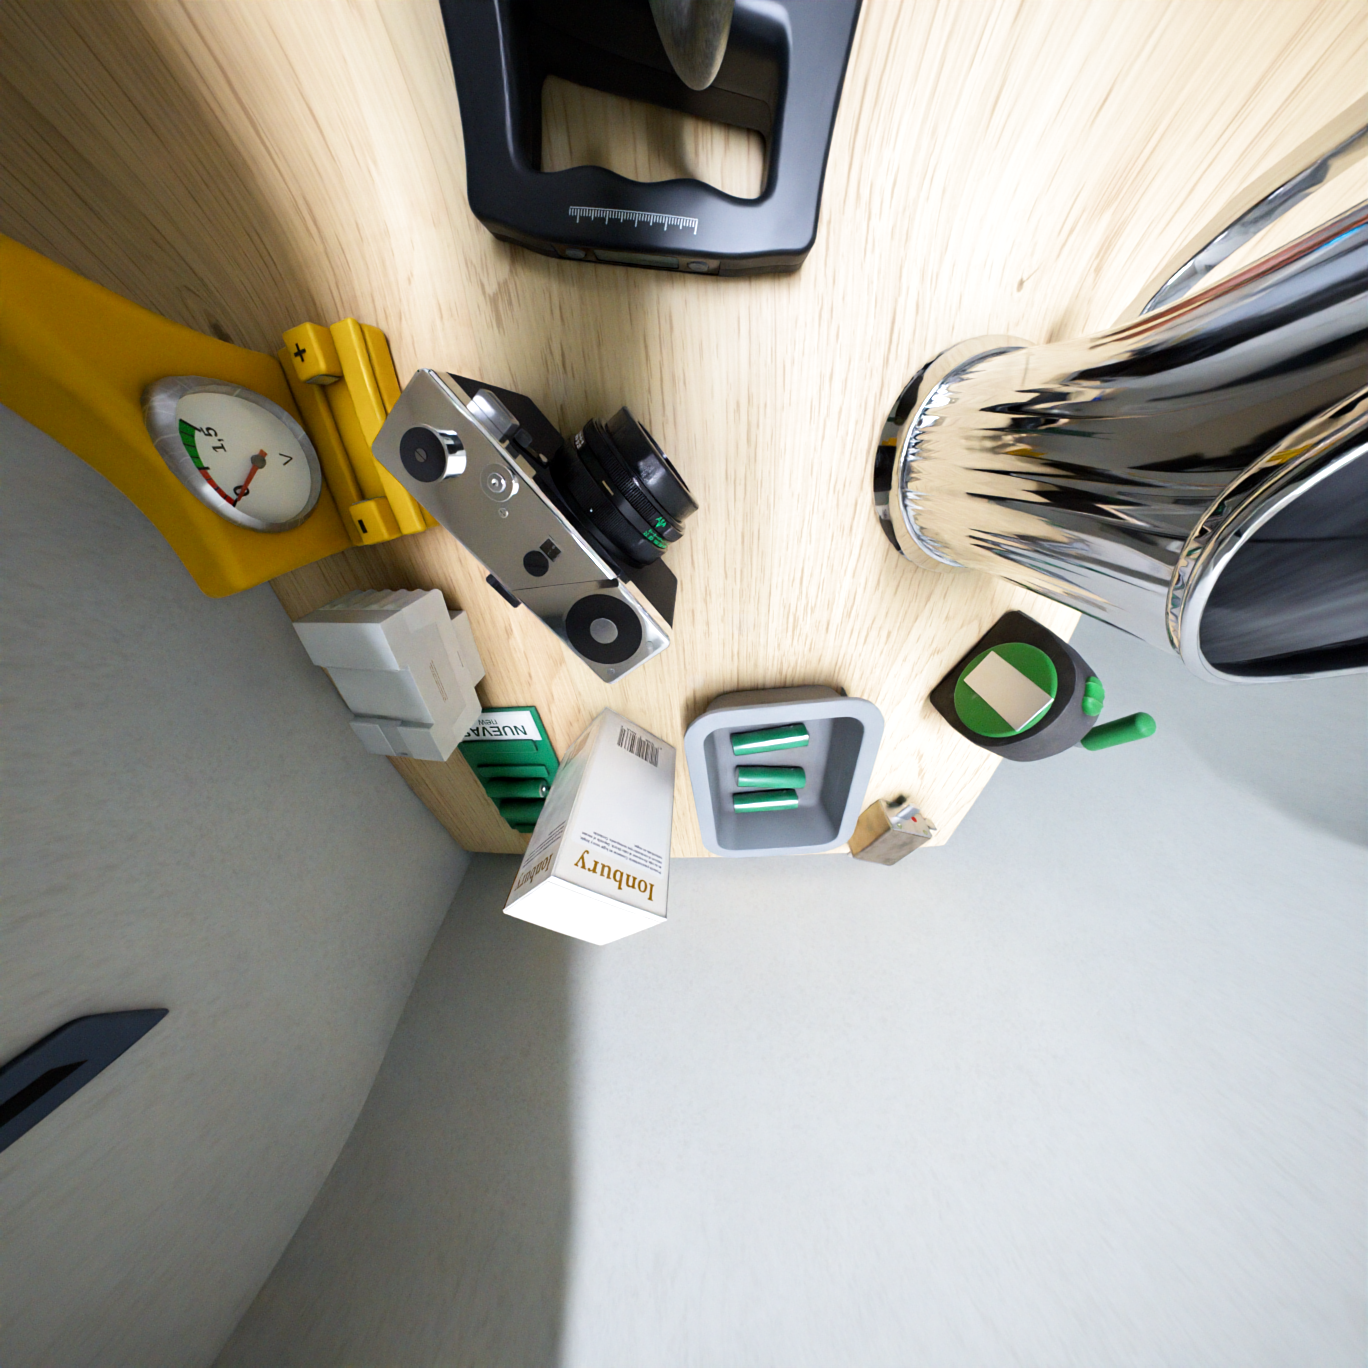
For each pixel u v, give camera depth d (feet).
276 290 0.338
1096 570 0.221
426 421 0.272
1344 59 0.260
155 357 0.249
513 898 0.529
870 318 0.360
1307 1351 0.430
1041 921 0.838
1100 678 1.688
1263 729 1.210
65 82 0.290
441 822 1.090
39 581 0.338
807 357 0.394
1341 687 1.379
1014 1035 0.642
